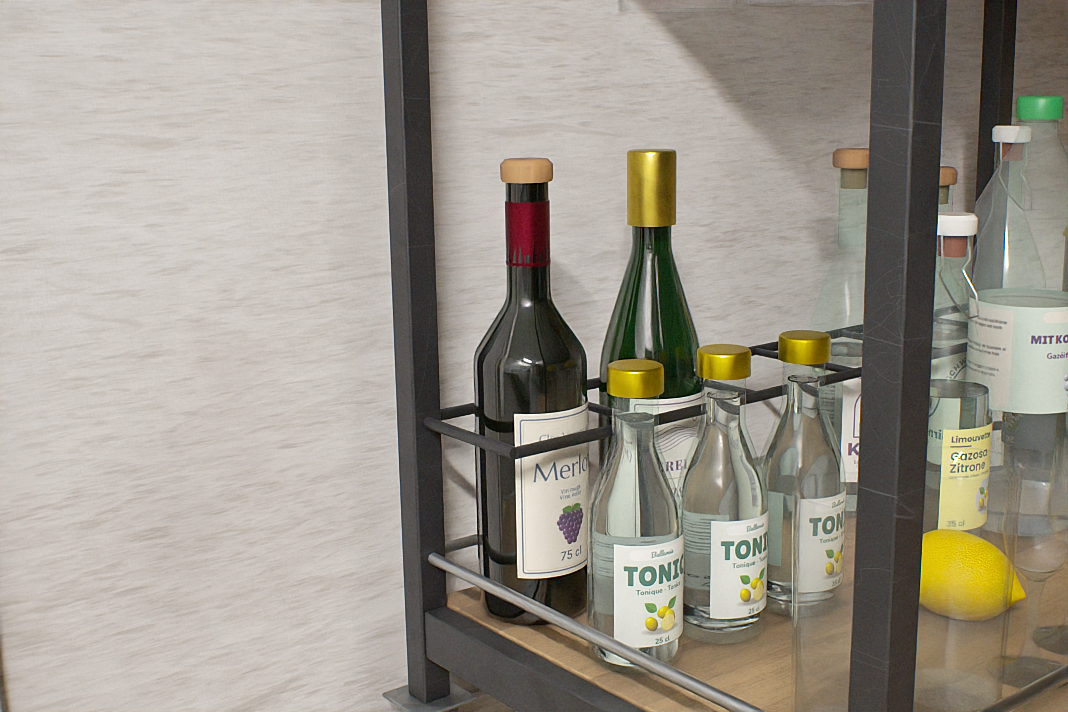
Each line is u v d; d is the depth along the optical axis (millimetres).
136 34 794
